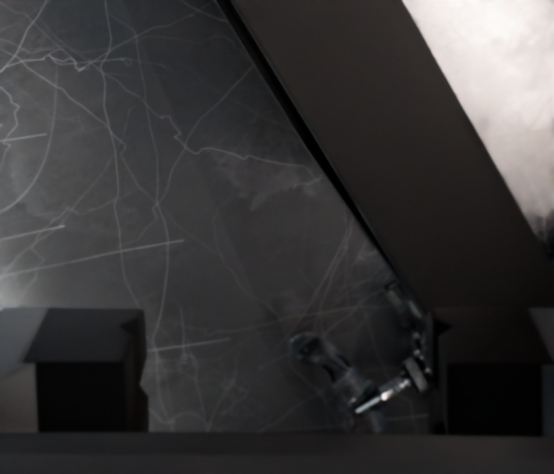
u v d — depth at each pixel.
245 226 0.416
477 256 0.293
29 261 0.405
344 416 0.442
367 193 0.283
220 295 0.421
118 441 0.086
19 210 0.400
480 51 0.414
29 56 0.387
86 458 0.083
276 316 0.427
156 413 0.429
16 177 0.397
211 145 0.406
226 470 0.081
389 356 0.439
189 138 0.404
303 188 0.416
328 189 0.418
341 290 0.429
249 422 0.436
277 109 0.406
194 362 0.426
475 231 0.291
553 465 0.081
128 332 0.131
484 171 0.287
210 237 0.415
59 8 0.384
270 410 0.437
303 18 0.269
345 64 0.274
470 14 0.409
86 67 0.391
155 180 0.406
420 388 0.422
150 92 0.397
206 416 0.433
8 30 0.383
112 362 0.121
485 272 0.294
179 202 0.409
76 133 0.396
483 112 0.420
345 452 0.083
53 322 0.131
